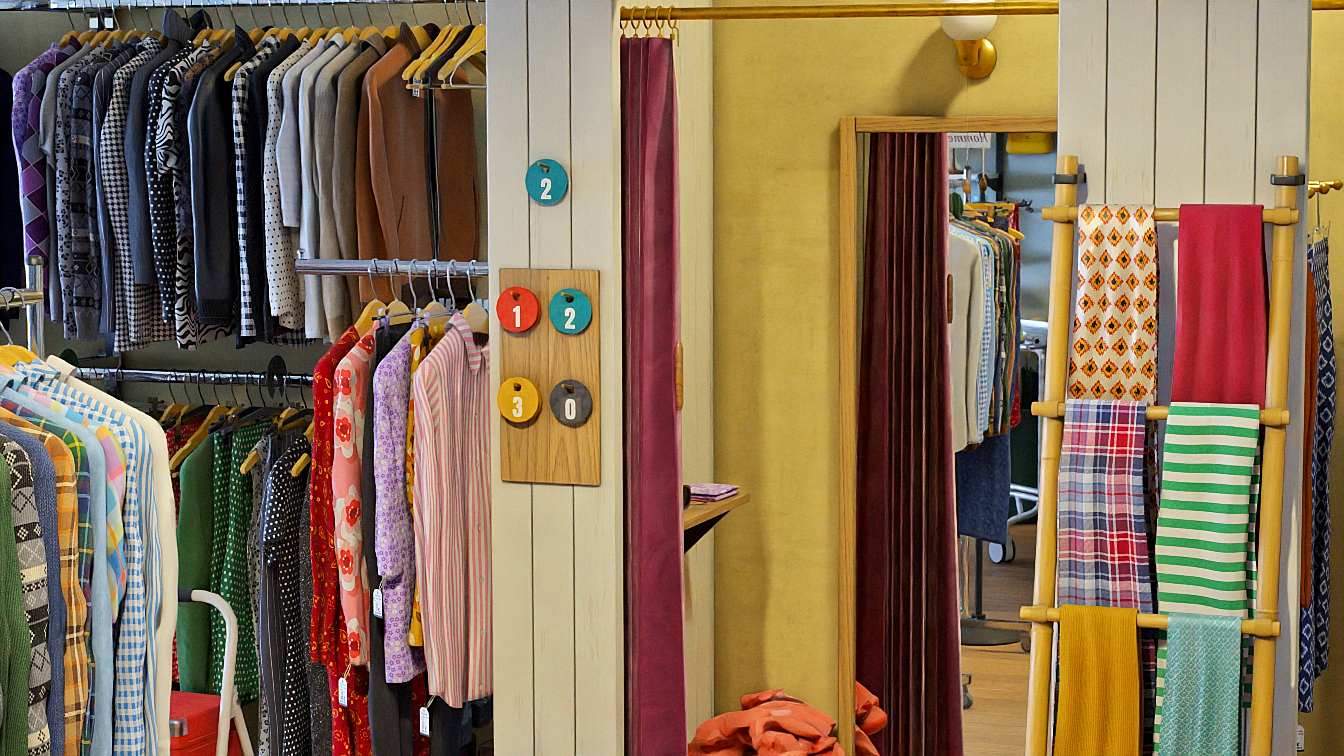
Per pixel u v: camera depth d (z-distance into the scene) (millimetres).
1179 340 4199
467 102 5801
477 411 4920
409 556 4819
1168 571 4187
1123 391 4252
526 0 4643
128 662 3494
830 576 5712
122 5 5839
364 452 4769
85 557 3379
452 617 4810
